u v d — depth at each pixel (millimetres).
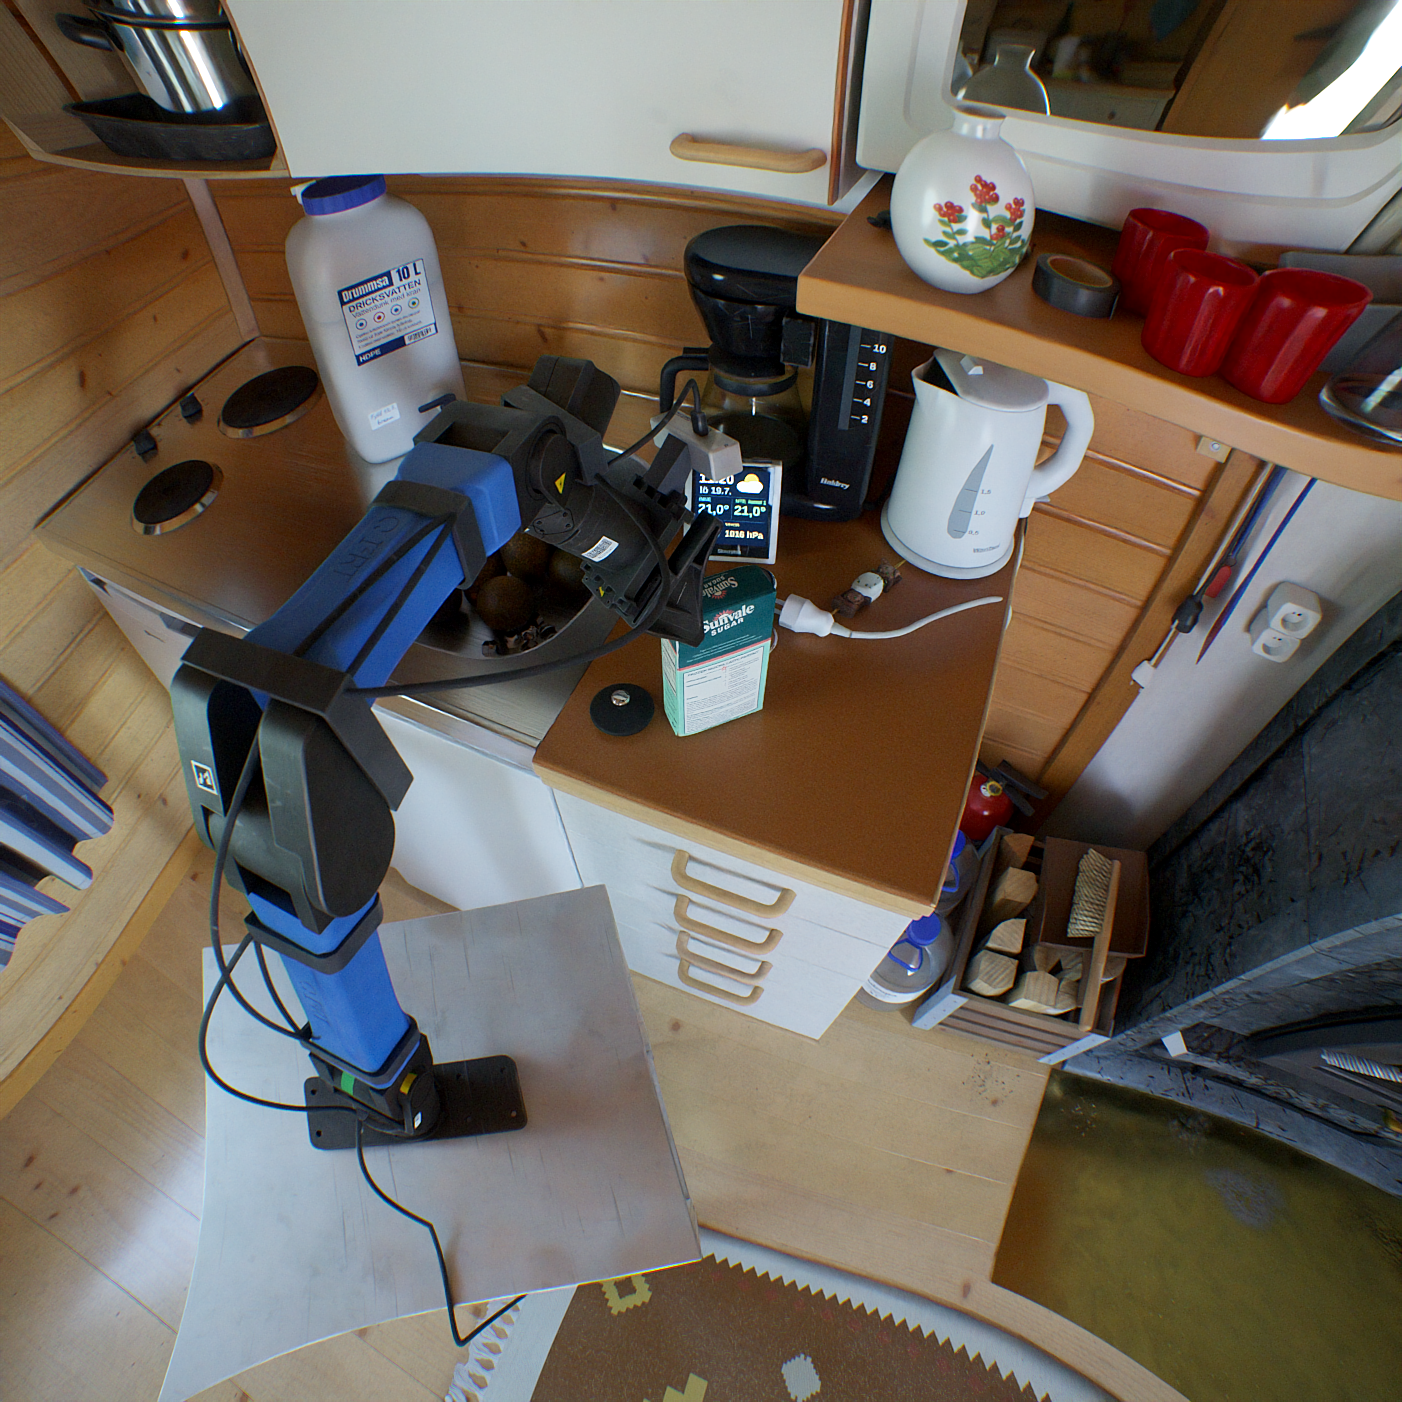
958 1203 1190
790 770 759
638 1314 1092
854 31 427
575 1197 556
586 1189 560
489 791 930
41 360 983
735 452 551
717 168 534
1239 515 820
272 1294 499
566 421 494
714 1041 1423
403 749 949
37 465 1029
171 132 711
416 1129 517
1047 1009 1145
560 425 470
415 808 1125
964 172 333
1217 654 1038
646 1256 523
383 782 366
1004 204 338
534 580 1075
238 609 906
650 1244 530
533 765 778
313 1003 428
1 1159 1238
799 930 876
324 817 329
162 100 710
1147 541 963
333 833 338
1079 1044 1197
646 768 764
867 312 409
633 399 1133
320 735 313
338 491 1033
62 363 1011
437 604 416
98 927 1393
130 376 1138
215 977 665
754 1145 1293
